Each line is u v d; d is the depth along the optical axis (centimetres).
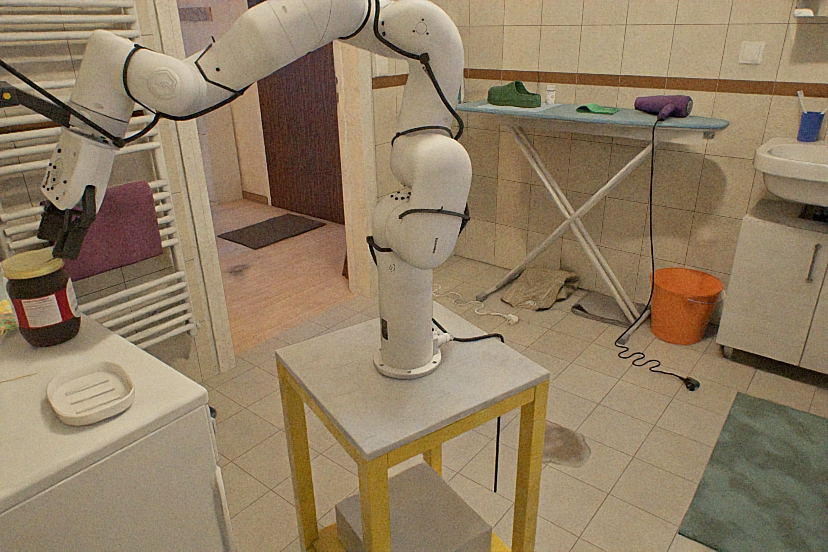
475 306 285.0
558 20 265.0
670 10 235.6
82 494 65.3
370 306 286.6
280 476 180.2
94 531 67.6
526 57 280.3
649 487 173.8
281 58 81.6
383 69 262.0
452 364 107.0
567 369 232.8
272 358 243.5
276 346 252.5
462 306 285.2
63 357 82.8
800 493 169.7
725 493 169.9
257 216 422.5
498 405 99.3
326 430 200.1
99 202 80.7
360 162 268.7
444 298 293.7
